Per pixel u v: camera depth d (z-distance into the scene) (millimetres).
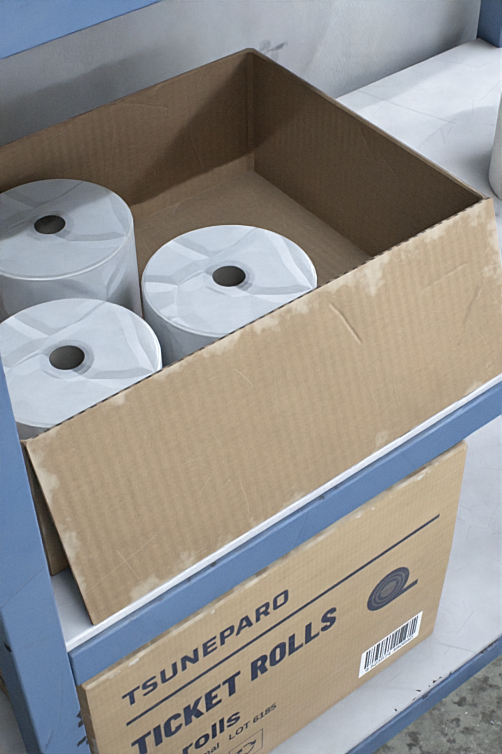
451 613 1079
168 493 630
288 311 642
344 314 667
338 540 834
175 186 879
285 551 708
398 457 730
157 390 607
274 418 658
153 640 761
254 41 930
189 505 640
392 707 1011
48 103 838
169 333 683
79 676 641
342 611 904
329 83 1013
